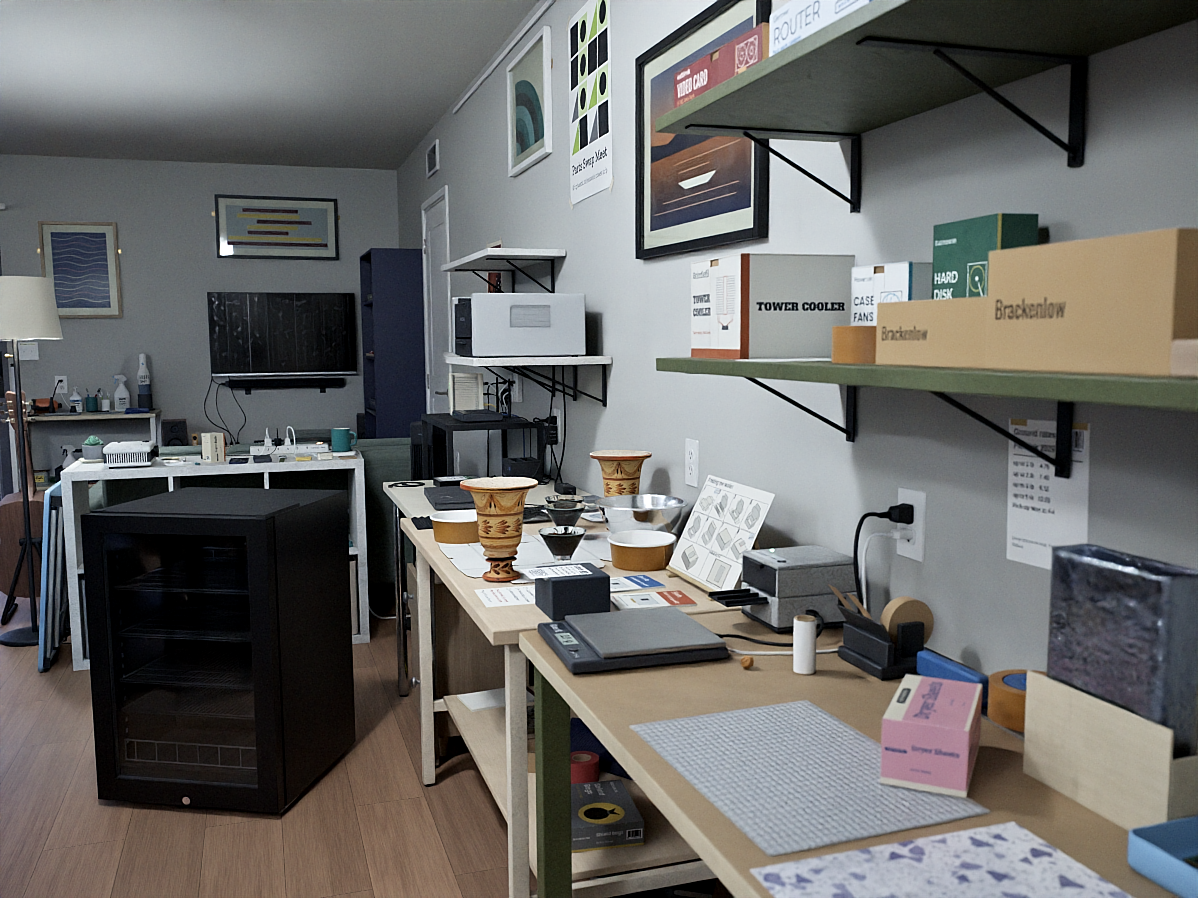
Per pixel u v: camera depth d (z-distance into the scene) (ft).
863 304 5.216
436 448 14.694
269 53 14.230
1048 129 4.514
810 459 6.581
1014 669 4.540
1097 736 3.541
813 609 5.757
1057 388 2.953
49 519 12.963
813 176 5.831
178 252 22.899
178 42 13.670
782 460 6.934
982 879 3.120
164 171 22.649
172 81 15.720
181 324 23.067
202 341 23.236
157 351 22.972
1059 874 3.145
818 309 5.369
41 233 21.968
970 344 3.674
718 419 7.870
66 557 13.002
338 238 23.910
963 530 5.174
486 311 9.841
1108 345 3.016
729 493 6.915
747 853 3.304
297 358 23.635
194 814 9.142
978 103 4.937
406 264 20.709
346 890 7.860
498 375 13.847
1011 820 3.513
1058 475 4.502
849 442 6.139
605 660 5.075
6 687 12.550
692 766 3.971
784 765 3.978
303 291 23.791
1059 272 3.197
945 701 3.930
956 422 5.191
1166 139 3.938
